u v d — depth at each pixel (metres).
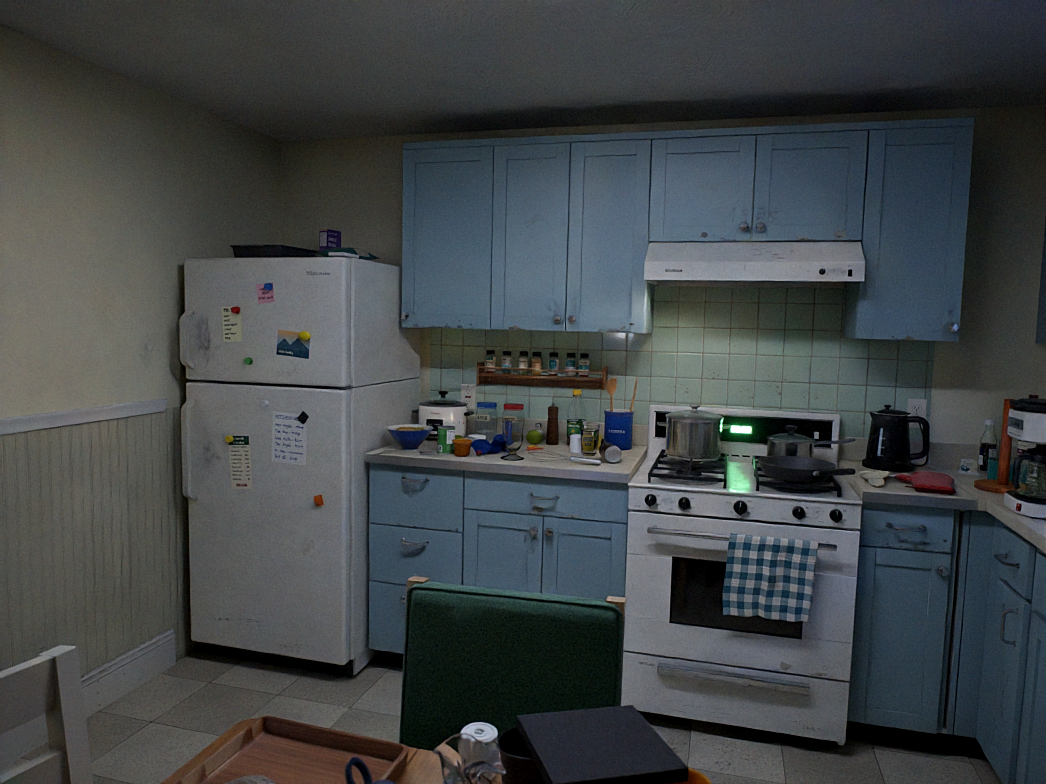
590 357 3.259
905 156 2.589
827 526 2.419
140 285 2.775
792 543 2.378
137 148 2.729
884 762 2.450
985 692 2.361
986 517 2.365
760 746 2.530
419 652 1.425
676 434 2.856
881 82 2.538
